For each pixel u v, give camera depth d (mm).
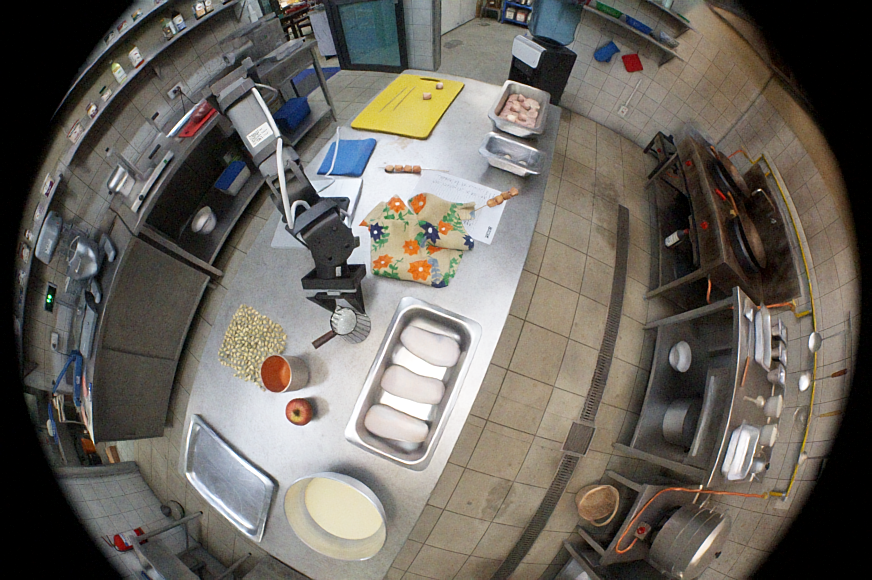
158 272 905
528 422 1233
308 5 2182
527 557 962
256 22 695
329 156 650
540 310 1406
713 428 536
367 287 552
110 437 464
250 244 1535
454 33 2629
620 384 1274
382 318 533
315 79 2194
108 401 521
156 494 863
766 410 413
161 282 943
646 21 666
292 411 419
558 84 1073
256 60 972
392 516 411
